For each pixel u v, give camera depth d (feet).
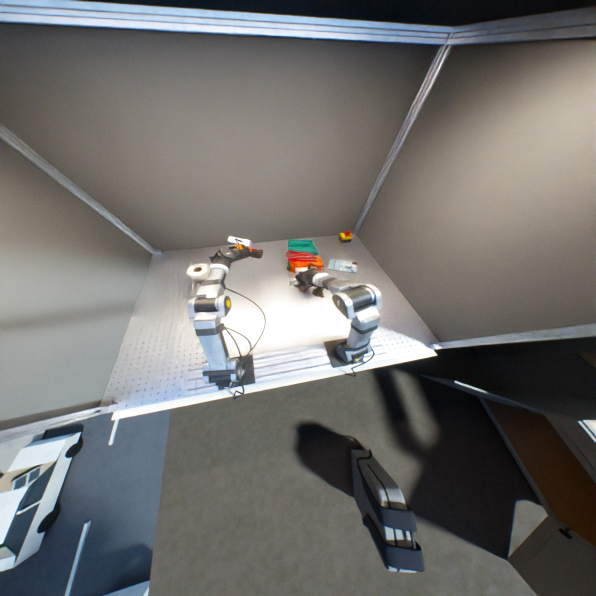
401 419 4.048
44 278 1.651
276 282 2.954
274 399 4.236
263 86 1.600
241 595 2.671
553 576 2.522
